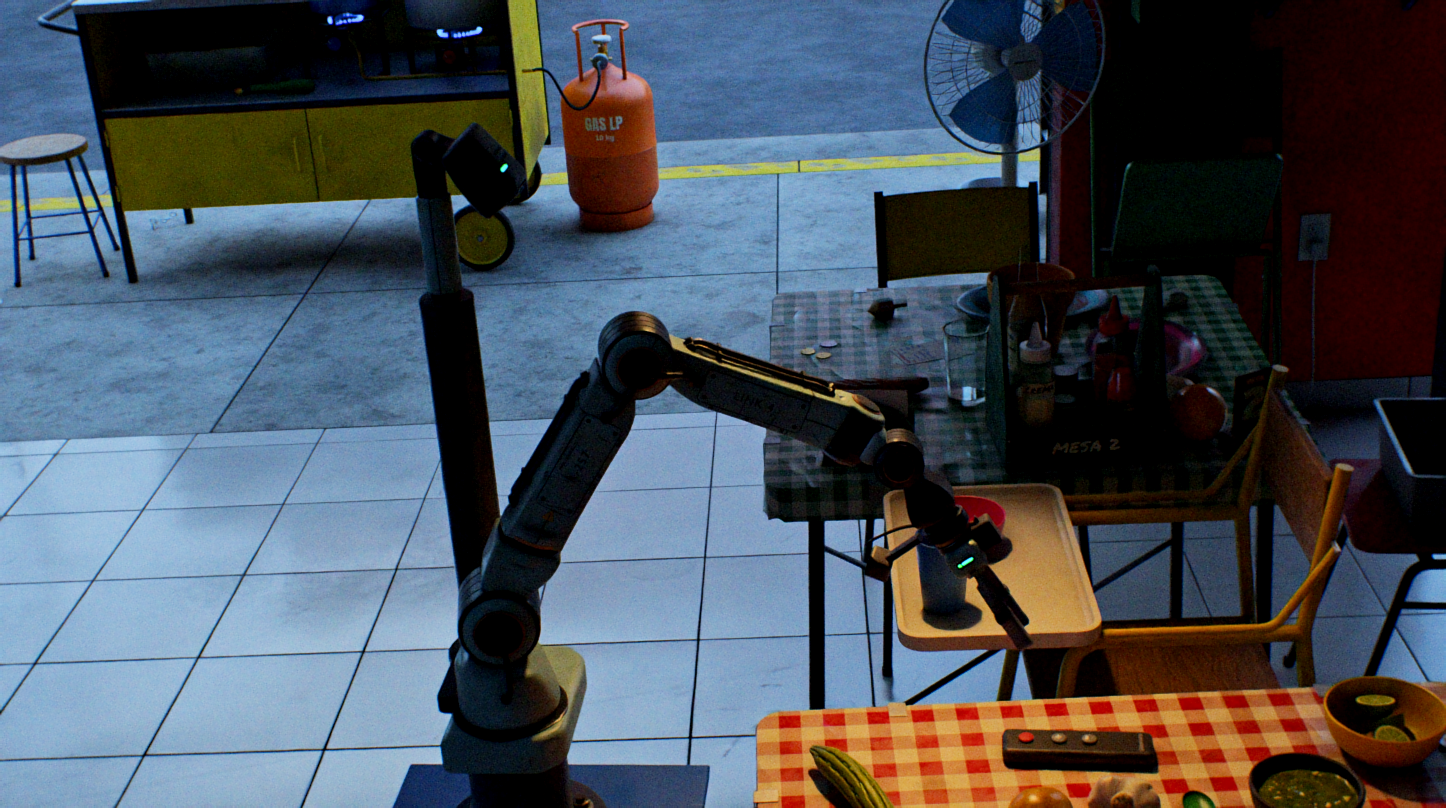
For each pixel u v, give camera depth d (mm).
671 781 1949
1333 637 3489
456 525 1775
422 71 5833
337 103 5599
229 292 5720
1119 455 2558
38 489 4463
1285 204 4219
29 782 3307
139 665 3663
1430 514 2879
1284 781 1791
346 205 6510
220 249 6129
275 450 4589
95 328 5492
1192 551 3830
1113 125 3994
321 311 5509
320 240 6153
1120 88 3982
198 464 4540
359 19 5838
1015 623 1701
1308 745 1925
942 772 1921
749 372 1644
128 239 5810
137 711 3506
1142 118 3995
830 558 3898
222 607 3862
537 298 5499
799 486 2562
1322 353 4368
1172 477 2524
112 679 3620
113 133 5658
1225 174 3821
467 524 1769
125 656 3699
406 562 3998
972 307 3115
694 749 3276
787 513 2571
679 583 3837
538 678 1713
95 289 5826
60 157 5786
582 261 5788
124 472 4523
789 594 3768
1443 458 3130
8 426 4836
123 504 4356
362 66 5735
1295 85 4105
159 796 3242
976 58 3838
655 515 4132
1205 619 2474
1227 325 3014
